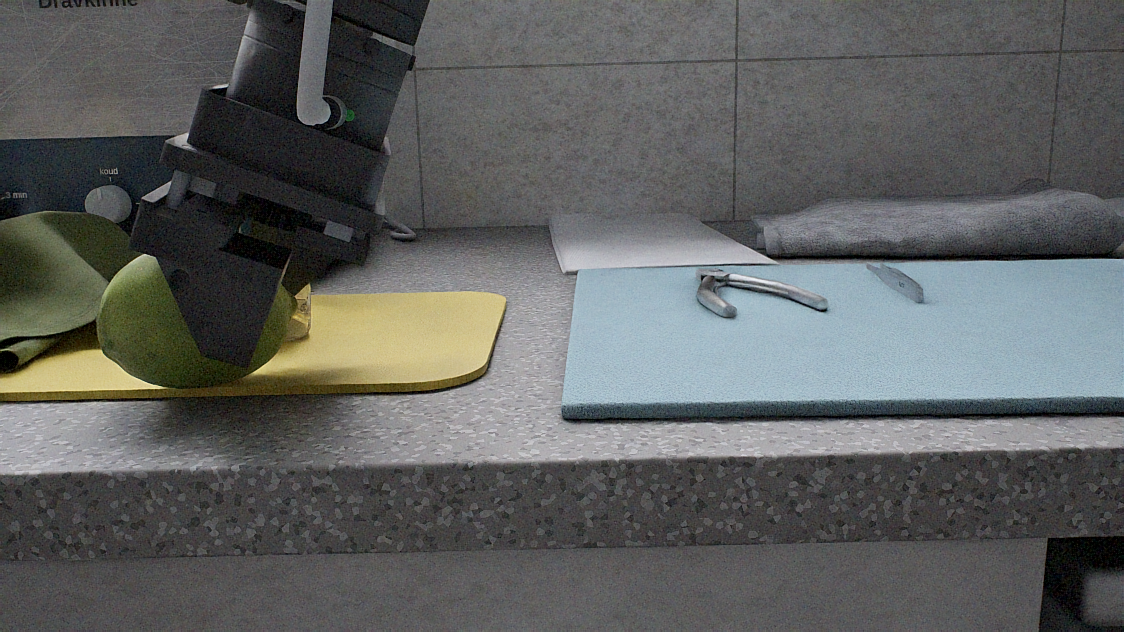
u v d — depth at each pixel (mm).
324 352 391
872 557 299
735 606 303
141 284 311
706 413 304
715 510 274
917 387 314
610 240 730
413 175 848
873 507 274
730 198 852
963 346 366
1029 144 841
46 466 277
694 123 837
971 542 298
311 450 285
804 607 303
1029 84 829
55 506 274
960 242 608
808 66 826
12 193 565
